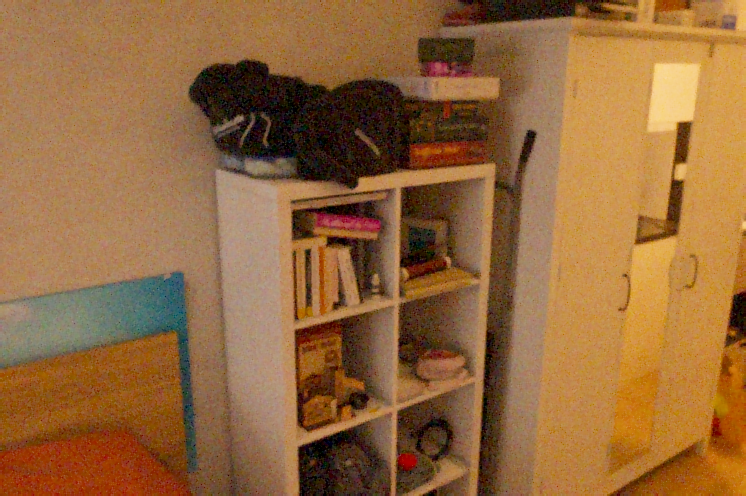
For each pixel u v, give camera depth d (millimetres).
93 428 1822
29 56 1581
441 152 1919
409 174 1840
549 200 2020
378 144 1765
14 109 1587
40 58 1596
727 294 2837
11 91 1575
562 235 2058
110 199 1766
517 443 2307
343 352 2201
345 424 1905
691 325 2702
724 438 3108
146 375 1880
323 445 2128
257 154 1695
